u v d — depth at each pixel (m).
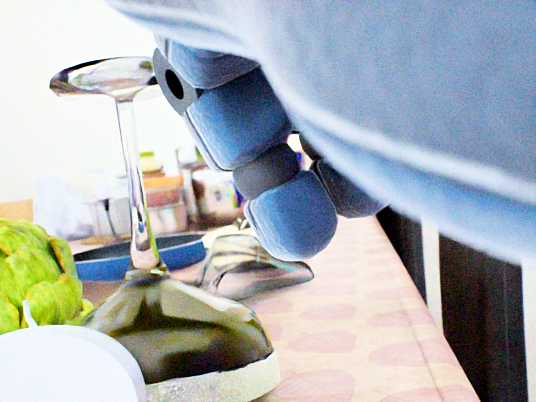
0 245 0.310
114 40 1.576
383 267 0.552
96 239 1.259
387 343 0.333
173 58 0.117
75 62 1.594
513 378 0.552
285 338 0.371
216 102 0.120
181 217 1.135
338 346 0.340
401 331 0.352
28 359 0.130
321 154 0.135
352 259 0.615
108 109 1.595
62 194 1.453
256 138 0.122
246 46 0.054
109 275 0.691
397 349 0.321
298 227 0.124
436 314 1.536
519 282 0.544
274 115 0.124
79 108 1.605
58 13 1.588
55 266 0.325
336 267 0.584
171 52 0.117
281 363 0.325
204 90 0.121
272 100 0.125
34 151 1.632
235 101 0.121
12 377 0.131
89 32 1.582
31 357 0.130
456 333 0.754
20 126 1.631
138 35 1.566
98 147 1.608
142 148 1.593
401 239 1.089
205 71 0.114
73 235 1.412
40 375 0.130
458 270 0.739
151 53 1.566
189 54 0.112
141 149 1.594
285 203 0.123
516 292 0.544
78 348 0.128
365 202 0.132
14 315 0.292
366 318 0.389
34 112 1.622
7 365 0.131
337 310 0.420
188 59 0.113
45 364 0.130
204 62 0.112
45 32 1.597
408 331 0.351
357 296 0.453
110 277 0.693
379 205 0.135
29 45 1.606
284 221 0.123
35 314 0.295
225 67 0.115
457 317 0.747
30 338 0.129
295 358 0.330
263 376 0.250
